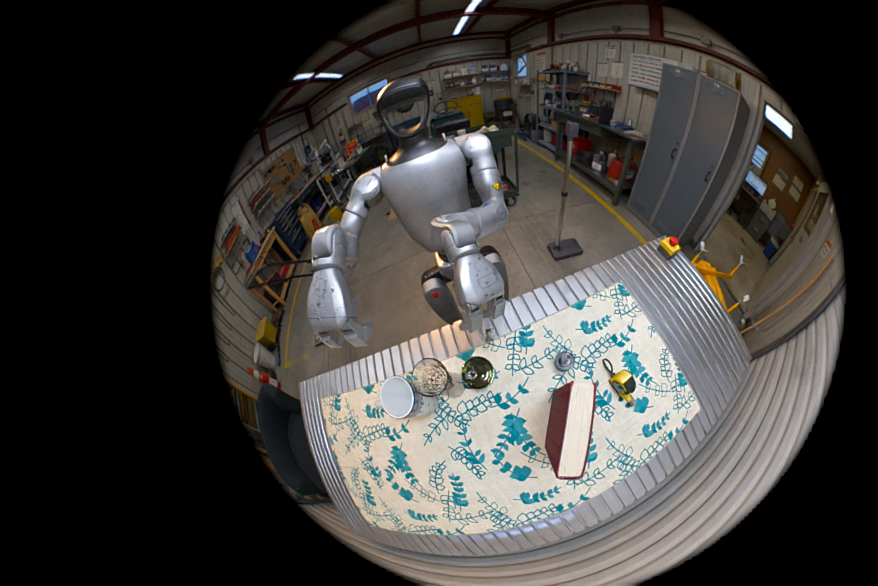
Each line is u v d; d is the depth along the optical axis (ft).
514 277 5.001
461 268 1.016
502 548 0.539
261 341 2.255
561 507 0.852
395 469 0.939
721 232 6.570
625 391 1.254
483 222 1.296
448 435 1.213
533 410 1.358
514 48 7.820
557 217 6.323
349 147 6.299
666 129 3.512
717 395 1.215
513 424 1.295
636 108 4.879
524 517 0.798
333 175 5.364
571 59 5.396
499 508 0.850
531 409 1.363
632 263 2.156
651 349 1.589
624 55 3.222
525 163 8.904
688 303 1.844
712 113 1.881
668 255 2.134
